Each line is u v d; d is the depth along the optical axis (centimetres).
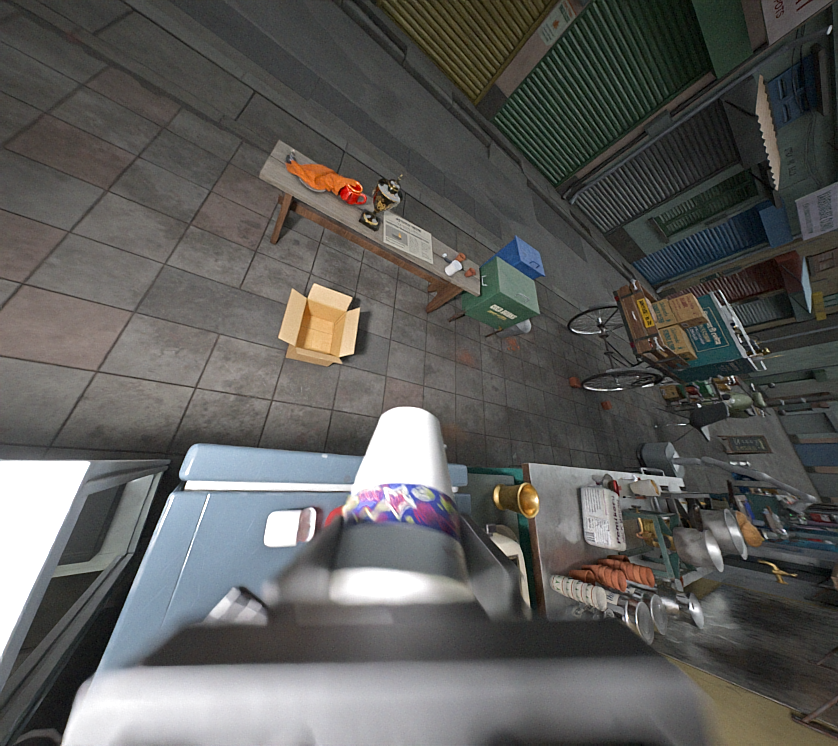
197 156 152.3
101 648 66.5
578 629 5.7
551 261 421.0
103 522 75.0
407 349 192.9
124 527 83.3
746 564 259.5
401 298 206.6
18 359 92.4
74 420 94.6
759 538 136.0
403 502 14.3
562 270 436.1
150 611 28.5
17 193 105.6
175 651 5.1
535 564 86.8
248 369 131.0
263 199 167.1
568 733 5.3
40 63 124.4
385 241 152.3
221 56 185.0
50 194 111.0
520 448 227.6
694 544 99.2
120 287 113.9
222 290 136.2
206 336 125.6
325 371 152.9
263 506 36.9
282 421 131.9
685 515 135.9
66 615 49.8
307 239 175.8
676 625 107.5
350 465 45.7
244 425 122.6
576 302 422.3
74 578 84.0
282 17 239.2
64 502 26.9
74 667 58.4
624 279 676.5
